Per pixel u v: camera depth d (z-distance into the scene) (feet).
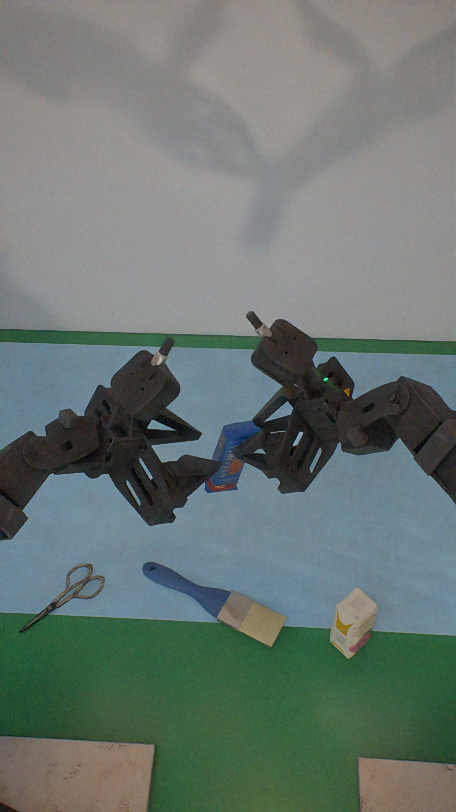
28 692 3.144
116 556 3.563
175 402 4.219
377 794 2.804
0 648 3.275
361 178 3.764
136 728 3.036
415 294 4.265
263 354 2.203
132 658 3.230
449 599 3.379
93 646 3.270
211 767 2.932
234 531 3.641
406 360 4.401
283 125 3.590
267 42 3.321
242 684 3.144
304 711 3.065
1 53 3.435
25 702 3.117
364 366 4.376
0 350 4.536
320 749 2.967
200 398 4.235
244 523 3.670
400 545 3.569
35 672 3.200
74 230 4.101
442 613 3.335
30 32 3.359
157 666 3.204
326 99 3.487
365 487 3.798
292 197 3.866
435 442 2.010
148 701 3.106
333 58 3.352
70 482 3.861
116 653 3.247
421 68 3.360
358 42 3.297
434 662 3.190
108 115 3.612
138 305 4.456
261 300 4.368
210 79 3.454
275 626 3.270
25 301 4.492
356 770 2.914
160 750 2.978
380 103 3.484
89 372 4.394
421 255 4.072
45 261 4.267
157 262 4.219
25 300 4.487
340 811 2.821
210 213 3.966
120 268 4.267
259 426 2.690
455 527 3.630
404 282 4.209
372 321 4.429
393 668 3.176
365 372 4.343
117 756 2.913
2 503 1.960
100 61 3.430
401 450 3.953
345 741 2.985
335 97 3.477
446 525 3.638
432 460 2.022
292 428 2.330
